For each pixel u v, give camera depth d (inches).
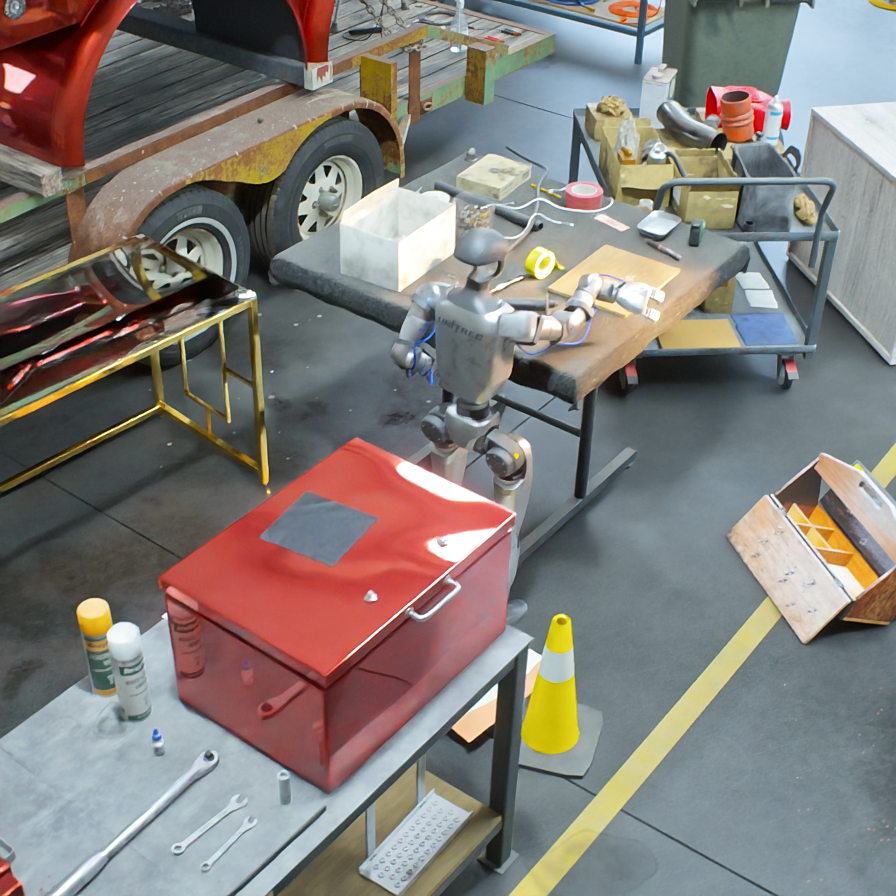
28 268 196.06
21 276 194.15
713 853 139.45
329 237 169.72
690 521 183.11
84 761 107.93
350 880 126.12
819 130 226.03
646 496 187.31
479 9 348.67
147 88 251.54
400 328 157.99
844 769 148.61
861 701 156.88
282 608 103.15
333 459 118.25
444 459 157.44
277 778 107.06
